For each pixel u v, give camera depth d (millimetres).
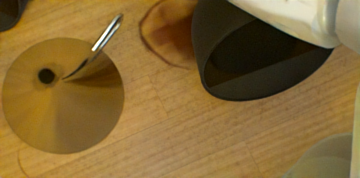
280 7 593
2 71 868
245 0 608
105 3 877
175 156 855
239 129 858
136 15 875
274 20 605
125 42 871
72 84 811
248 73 815
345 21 564
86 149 852
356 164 497
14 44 872
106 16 875
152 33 872
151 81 866
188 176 852
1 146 858
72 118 823
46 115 820
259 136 857
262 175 852
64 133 832
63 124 825
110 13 875
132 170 854
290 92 863
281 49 803
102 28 873
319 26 590
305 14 584
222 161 854
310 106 861
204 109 861
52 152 846
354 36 565
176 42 870
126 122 860
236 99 840
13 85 842
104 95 836
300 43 805
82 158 856
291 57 816
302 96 862
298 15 586
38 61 834
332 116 859
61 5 877
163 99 863
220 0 781
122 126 860
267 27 774
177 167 854
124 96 860
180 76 866
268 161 854
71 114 820
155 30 872
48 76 799
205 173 853
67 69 818
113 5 877
